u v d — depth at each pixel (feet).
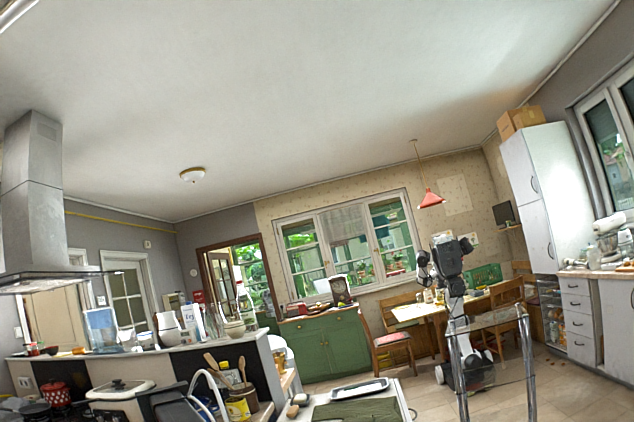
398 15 5.429
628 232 6.023
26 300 9.342
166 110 6.777
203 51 5.267
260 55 5.870
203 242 16.758
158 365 4.957
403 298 15.480
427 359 13.648
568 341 7.921
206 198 14.468
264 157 11.411
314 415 4.232
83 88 4.934
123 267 12.228
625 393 5.028
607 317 5.986
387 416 3.678
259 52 5.769
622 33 4.949
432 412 8.679
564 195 8.522
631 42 4.781
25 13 2.727
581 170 8.534
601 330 6.560
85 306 9.308
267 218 16.595
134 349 5.384
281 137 10.085
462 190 15.913
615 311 5.659
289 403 4.938
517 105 11.268
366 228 16.059
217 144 9.355
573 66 7.421
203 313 16.379
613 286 5.716
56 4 2.922
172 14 4.137
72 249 9.109
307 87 7.515
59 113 5.280
